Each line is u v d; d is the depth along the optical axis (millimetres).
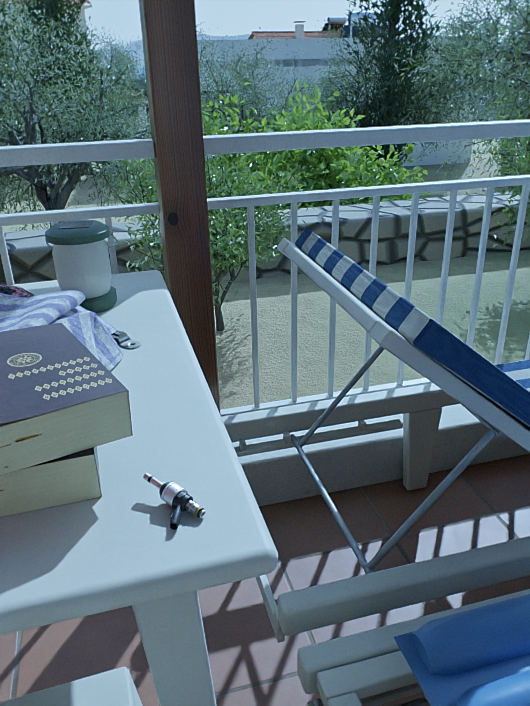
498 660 810
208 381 1521
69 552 530
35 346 678
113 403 580
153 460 651
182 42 1189
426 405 1598
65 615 488
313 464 1657
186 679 649
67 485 581
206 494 598
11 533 553
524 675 760
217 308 2770
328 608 979
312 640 1284
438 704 760
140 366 853
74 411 561
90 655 1262
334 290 1016
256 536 543
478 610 850
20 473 561
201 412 738
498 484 1738
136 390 790
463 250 3737
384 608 1016
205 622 1331
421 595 1027
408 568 1036
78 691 714
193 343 1466
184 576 509
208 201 1369
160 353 889
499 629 819
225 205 1383
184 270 1384
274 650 1264
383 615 1338
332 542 1544
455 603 1363
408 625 931
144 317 1016
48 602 485
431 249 3675
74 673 1225
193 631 626
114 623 1333
